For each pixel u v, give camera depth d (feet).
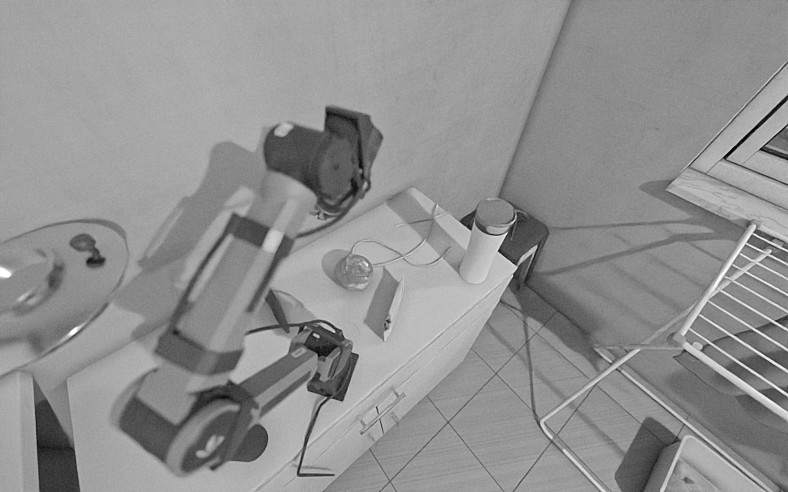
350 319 2.328
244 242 0.884
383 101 2.301
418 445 4.134
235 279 0.855
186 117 1.557
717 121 2.626
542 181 4.288
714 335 3.529
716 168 3.004
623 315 4.359
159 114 1.478
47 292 1.087
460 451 4.088
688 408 4.295
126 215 1.667
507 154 4.299
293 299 2.437
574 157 3.759
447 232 2.878
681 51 2.583
